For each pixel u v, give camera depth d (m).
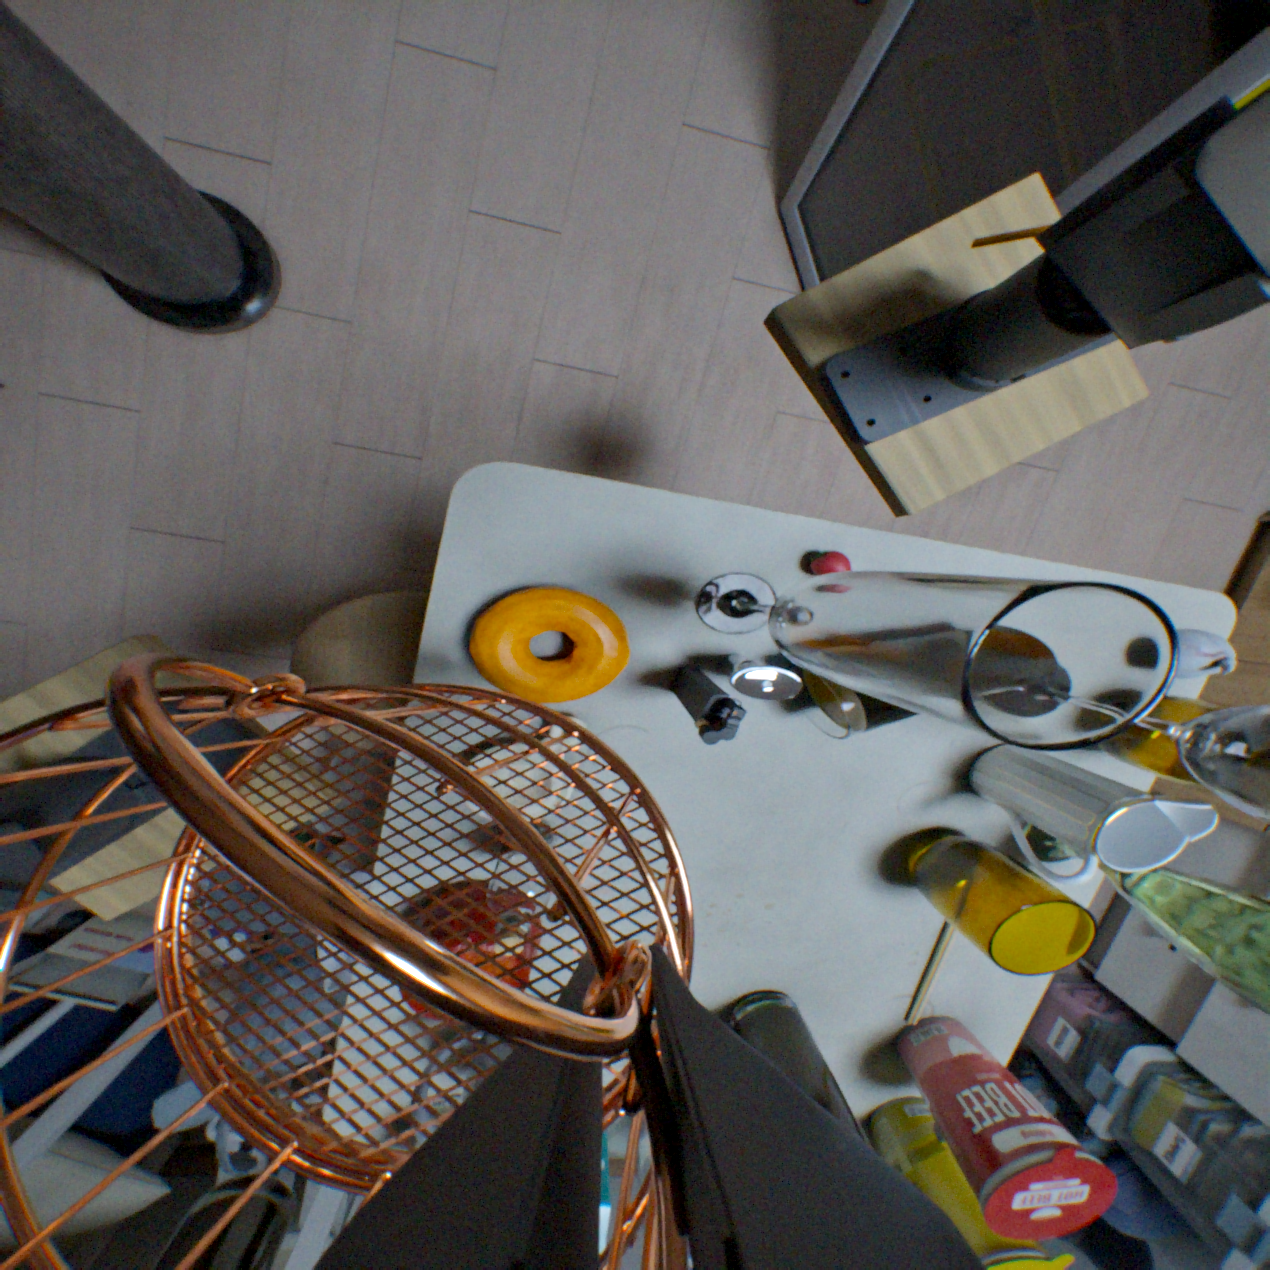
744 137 0.869
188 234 0.703
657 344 0.927
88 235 0.642
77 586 0.922
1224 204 0.133
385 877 0.326
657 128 0.854
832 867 0.358
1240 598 1.136
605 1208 0.314
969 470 0.287
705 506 0.294
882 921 0.373
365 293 0.865
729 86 0.851
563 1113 0.058
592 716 0.316
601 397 0.937
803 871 0.356
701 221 0.890
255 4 0.769
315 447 0.910
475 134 0.831
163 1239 1.054
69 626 0.935
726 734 0.219
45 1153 0.851
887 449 0.280
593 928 0.079
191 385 0.870
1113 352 0.280
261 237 0.817
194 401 0.876
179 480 0.900
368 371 0.891
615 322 0.912
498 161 0.842
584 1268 0.057
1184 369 1.033
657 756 0.326
